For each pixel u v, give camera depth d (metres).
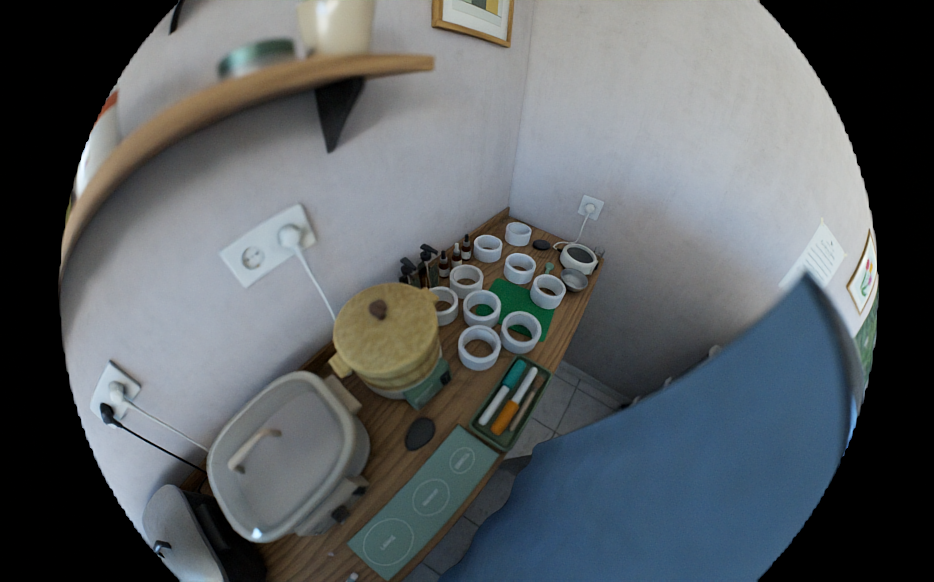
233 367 0.308
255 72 0.090
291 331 0.407
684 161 0.477
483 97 0.520
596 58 0.445
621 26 0.331
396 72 0.199
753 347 0.091
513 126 0.710
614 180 0.663
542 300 0.648
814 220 0.206
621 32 0.345
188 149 0.134
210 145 0.158
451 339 0.591
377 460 0.384
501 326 0.625
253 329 0.328
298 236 0.315
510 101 0.618
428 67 0.211
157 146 0.063
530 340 0.540
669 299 0.755
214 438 0.283
